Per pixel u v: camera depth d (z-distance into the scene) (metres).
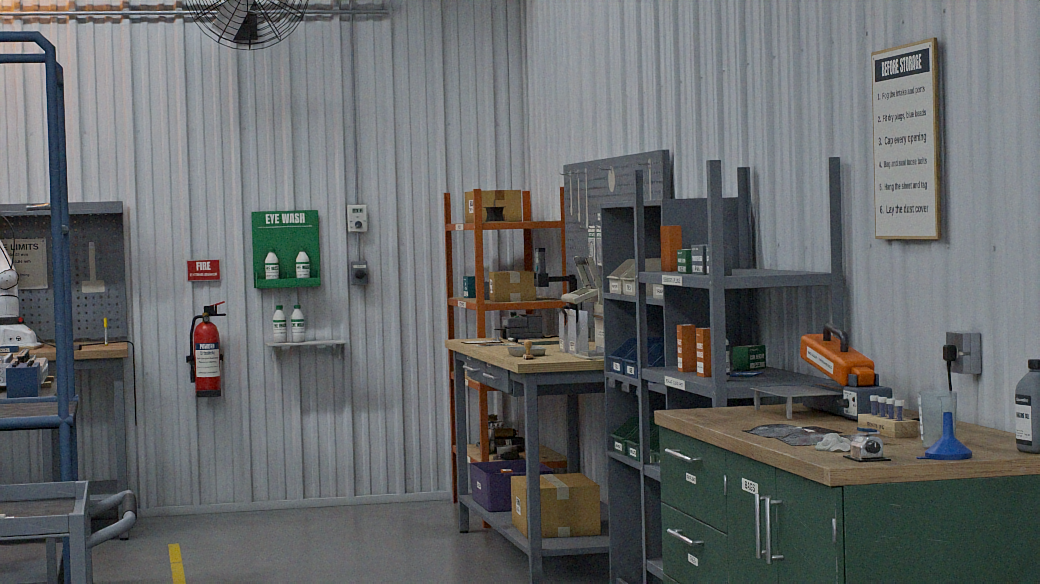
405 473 9.981
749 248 6.450
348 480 9.910
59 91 5.018
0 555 7.576
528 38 9.862
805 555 4.221
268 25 9.320
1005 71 4.606
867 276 5.497
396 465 9.972
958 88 4.868
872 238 5.462
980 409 4.760
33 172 9.572
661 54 7.520
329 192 9.869
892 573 4.060
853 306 5.605
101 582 7.919
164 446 9.739
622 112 8.068
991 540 4.103
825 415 5.093
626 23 7.994
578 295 7.411
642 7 7.768
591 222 8.715
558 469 9.594
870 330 5.499
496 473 8.328
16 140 9.550
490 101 10.002
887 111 5.237
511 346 8.311
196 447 9.751
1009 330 4.633
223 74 9.745
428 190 9.965
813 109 5.891
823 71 5.741
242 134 9.772
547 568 7.949
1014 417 4.623
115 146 9.643
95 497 9.026
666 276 6.025
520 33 10.023
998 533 4.106
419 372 9.989
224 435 9.797
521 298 9.133
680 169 7.296
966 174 4.823
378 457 9.959
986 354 4.730
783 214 6.187
